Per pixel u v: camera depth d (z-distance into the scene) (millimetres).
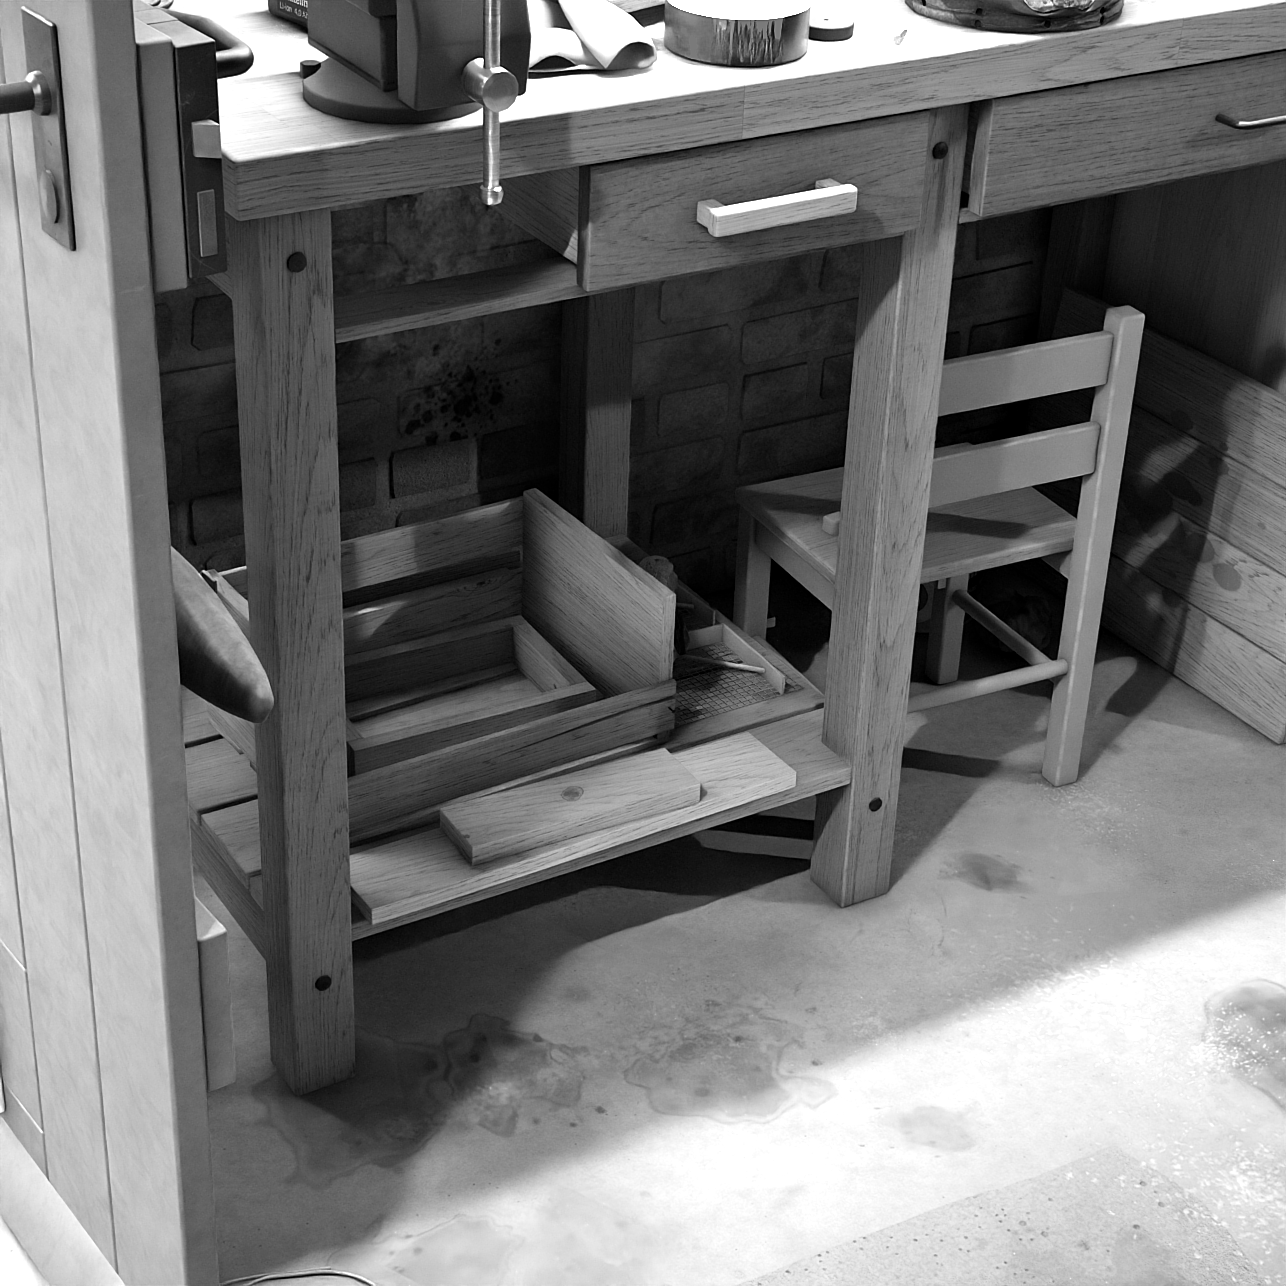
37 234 1492
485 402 2777
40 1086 1979
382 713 2493
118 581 1540
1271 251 2821
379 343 2669
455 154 1843
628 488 2943
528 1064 2288
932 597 3001
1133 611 2998
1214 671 2894
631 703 2401
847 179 2063
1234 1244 2117
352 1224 2098
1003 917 2515
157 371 1467
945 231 2180
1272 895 2567
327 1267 2049
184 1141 1748
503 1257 2071
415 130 1820
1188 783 2748
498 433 2806
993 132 2124
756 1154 2192
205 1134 1757
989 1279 2068
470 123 1841
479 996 2373
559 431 2853
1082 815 2684
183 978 1682
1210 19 2185
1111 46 2138
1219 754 2803
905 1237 2108
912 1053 2322
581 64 1957
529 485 2861
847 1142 2210
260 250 1834
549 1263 2066
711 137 1959
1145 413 2951
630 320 2722
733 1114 2237
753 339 2941
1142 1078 2303
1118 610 3019
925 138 2088
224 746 2429
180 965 1675
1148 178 2246
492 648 2553
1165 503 2936
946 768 2757
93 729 1651
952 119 2127
